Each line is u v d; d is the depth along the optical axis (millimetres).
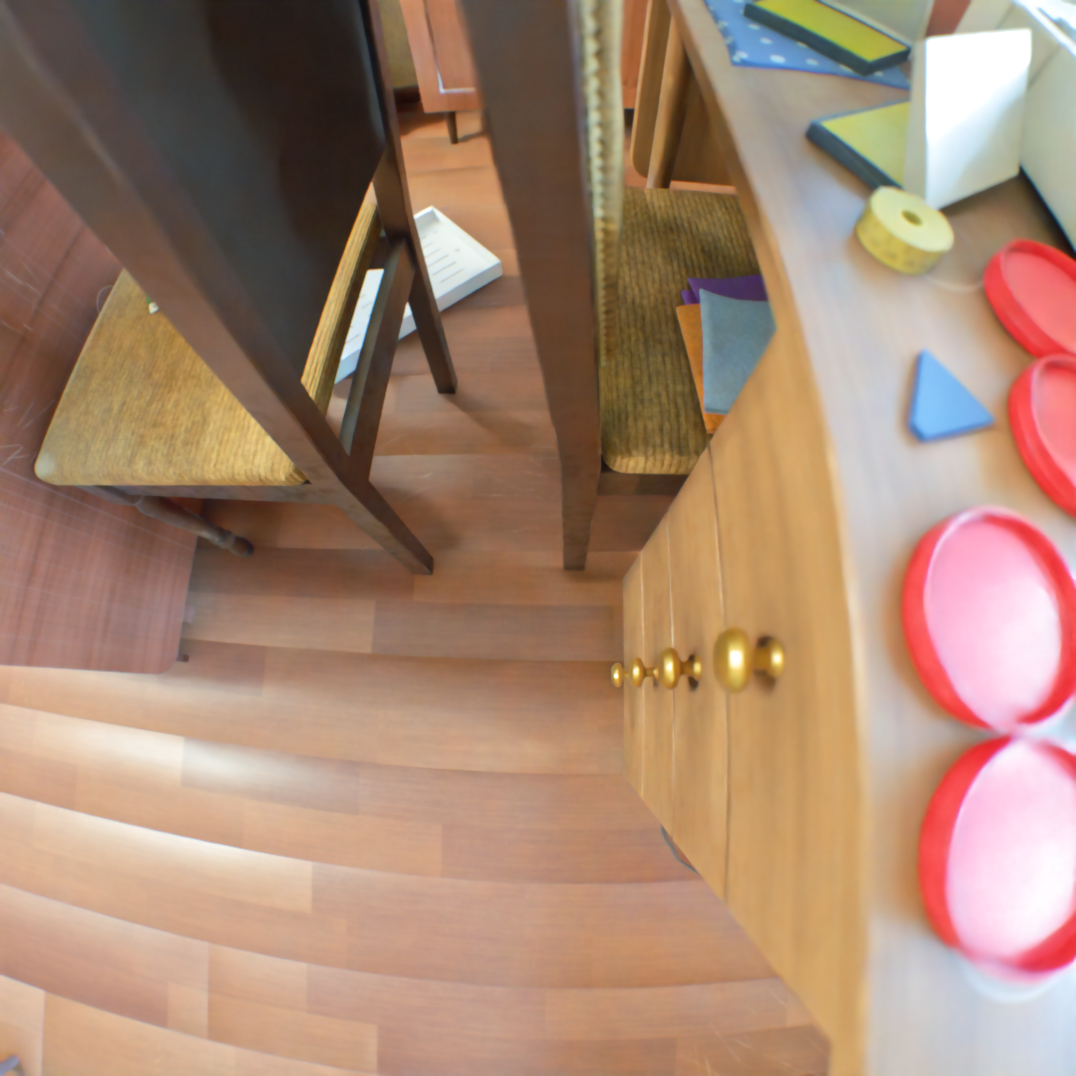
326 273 390
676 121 506
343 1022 682
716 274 514
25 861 757
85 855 764
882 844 127
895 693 140
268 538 949
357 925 736
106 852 767
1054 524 154
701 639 364
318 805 800
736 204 558
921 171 181
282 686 864
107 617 648
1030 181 220
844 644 153
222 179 223
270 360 306
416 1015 687
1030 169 205
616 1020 677
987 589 140
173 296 220
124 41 137
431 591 909
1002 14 192
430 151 1305
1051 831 115
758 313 475
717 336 461
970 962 113
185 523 726
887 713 139
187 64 173
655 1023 673
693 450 458
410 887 757
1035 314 174
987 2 199
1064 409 159
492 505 953
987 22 204
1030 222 207
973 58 155
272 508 968
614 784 802
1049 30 169
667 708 468
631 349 487
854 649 147
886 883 123
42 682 870
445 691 857
